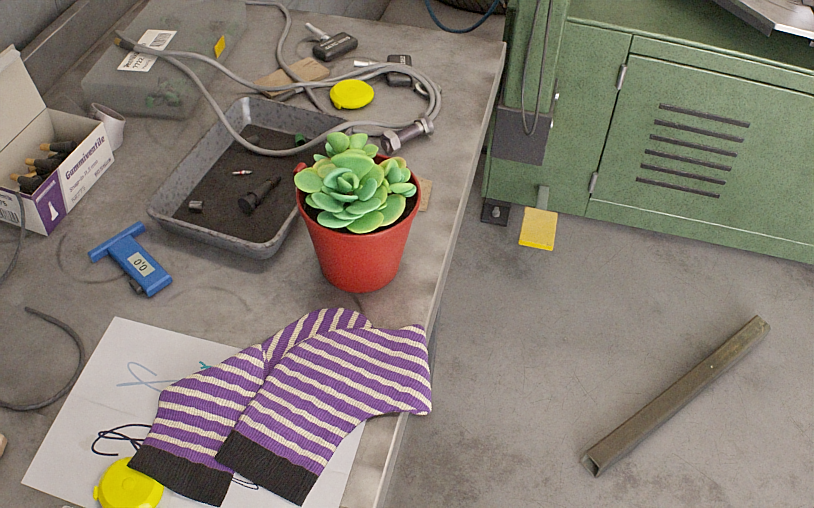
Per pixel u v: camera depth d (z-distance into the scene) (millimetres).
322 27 940
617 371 1625
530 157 1619
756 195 1729
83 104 809
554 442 1495
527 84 1497
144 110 803
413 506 1384
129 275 631
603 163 1776
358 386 561
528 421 1528
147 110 804
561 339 1681
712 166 1698
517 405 1554
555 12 1365
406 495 1400
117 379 560
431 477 1429
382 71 849
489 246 1872
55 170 650
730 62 1500
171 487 492
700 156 1690
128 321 600
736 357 1605
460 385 1583
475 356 1638
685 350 1672
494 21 2666
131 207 695
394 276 650
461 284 1781
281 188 719
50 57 815
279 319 613
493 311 1728
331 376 565
